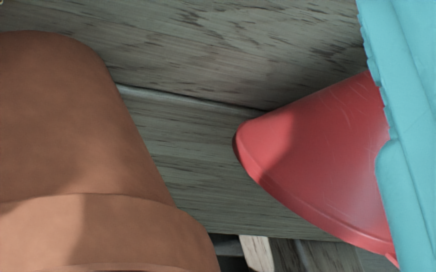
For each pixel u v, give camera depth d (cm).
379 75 7.4
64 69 34.8
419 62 7.2
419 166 6.7
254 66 42.2
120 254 28.1
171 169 48.2
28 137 31.2
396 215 6.6
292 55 42.3
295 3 39.0
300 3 39.1
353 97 40.0
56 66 34.7
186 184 50.0
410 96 7.1
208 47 40.1
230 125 46.0
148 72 40.5
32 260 27.0
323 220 37.6
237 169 50.1
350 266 62.5
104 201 29.1
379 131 39.1
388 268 77.7
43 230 27.7
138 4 36.4
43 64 34.4
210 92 43.1
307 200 37.9
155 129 44.5
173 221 30.7
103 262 27.6
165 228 30.0
